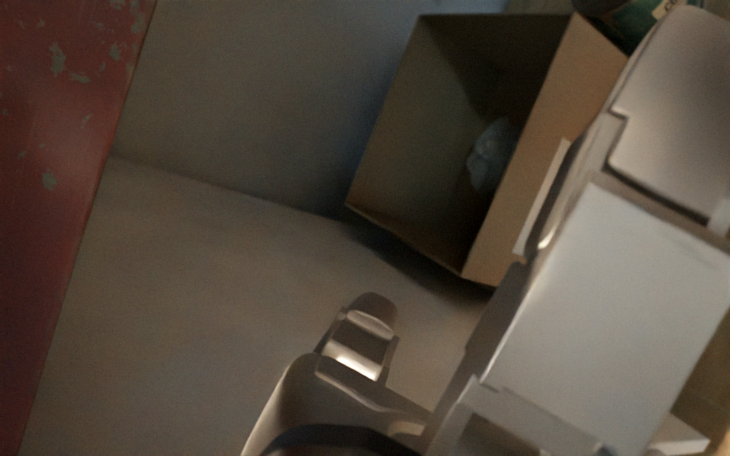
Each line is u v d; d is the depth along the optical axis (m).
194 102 0.733
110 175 0.543
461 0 0.886
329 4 0.776
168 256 0.398
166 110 0.718
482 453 0.082
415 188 0.831
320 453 0.082
